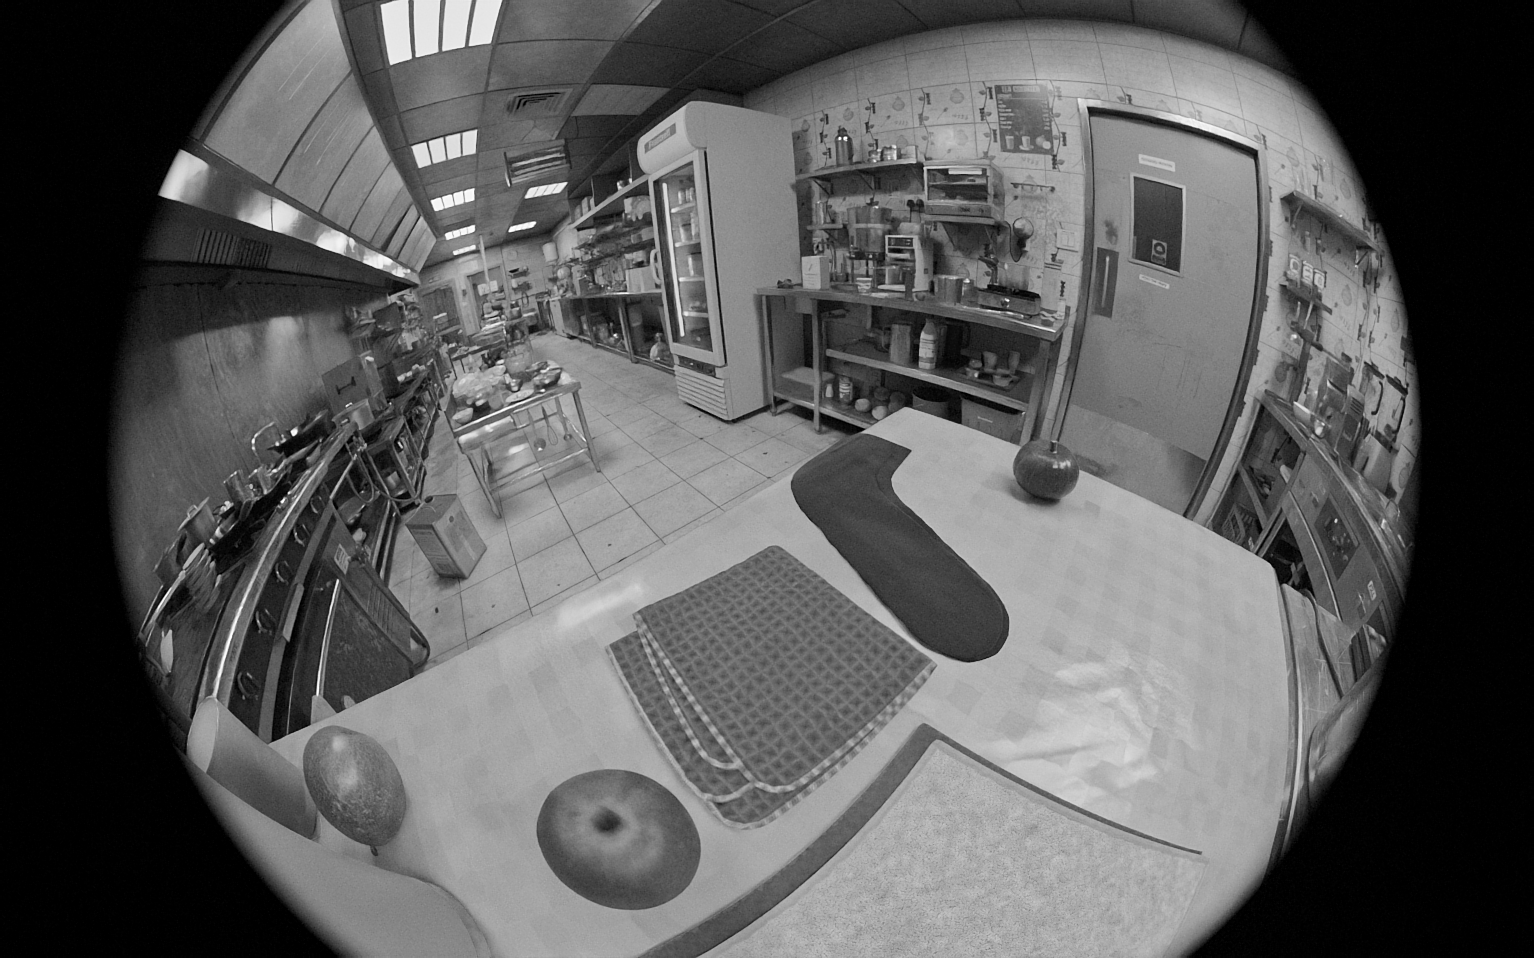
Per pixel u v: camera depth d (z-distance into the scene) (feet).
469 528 4.825
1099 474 5.254
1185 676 0.383
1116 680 0.470
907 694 0.569
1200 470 3.489
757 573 0.854
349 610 1.872
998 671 0.588
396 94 2.174
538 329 28.730
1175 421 3.755
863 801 0.419
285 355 3.446
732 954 0.190
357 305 8.246
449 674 0.583
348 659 1.512
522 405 5.575
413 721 0.453
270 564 0.943
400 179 5.199
